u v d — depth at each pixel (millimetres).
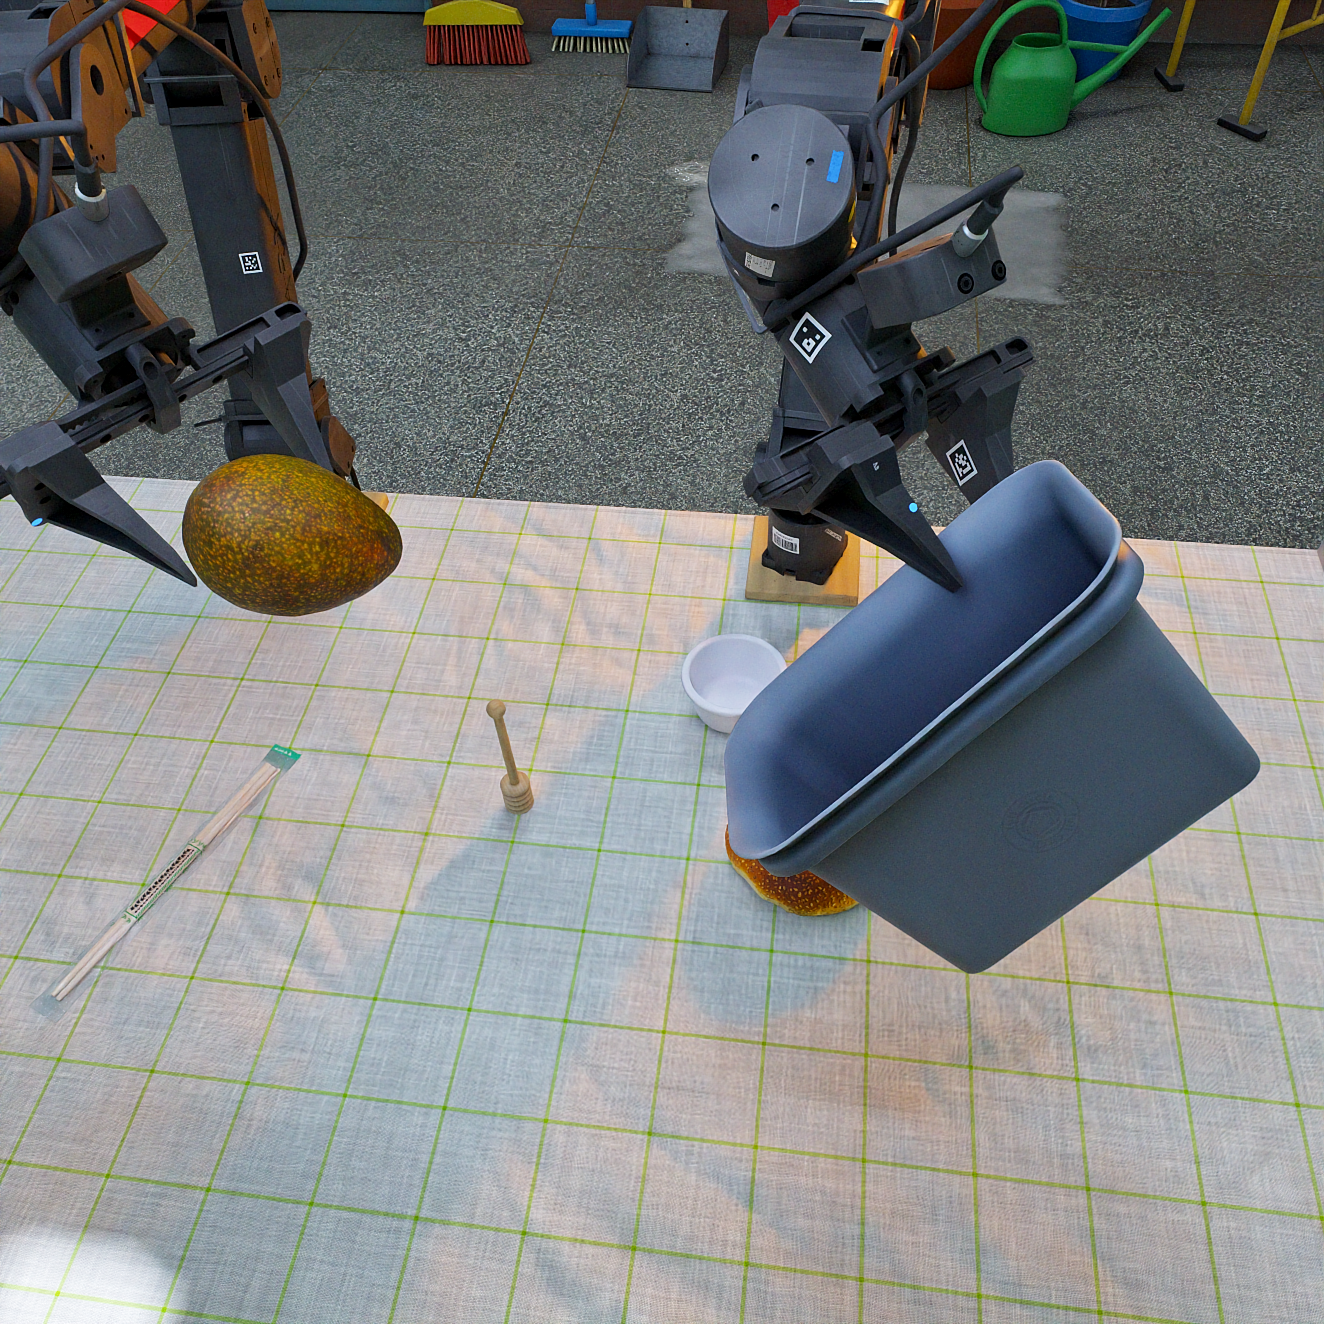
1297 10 3162
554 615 918
